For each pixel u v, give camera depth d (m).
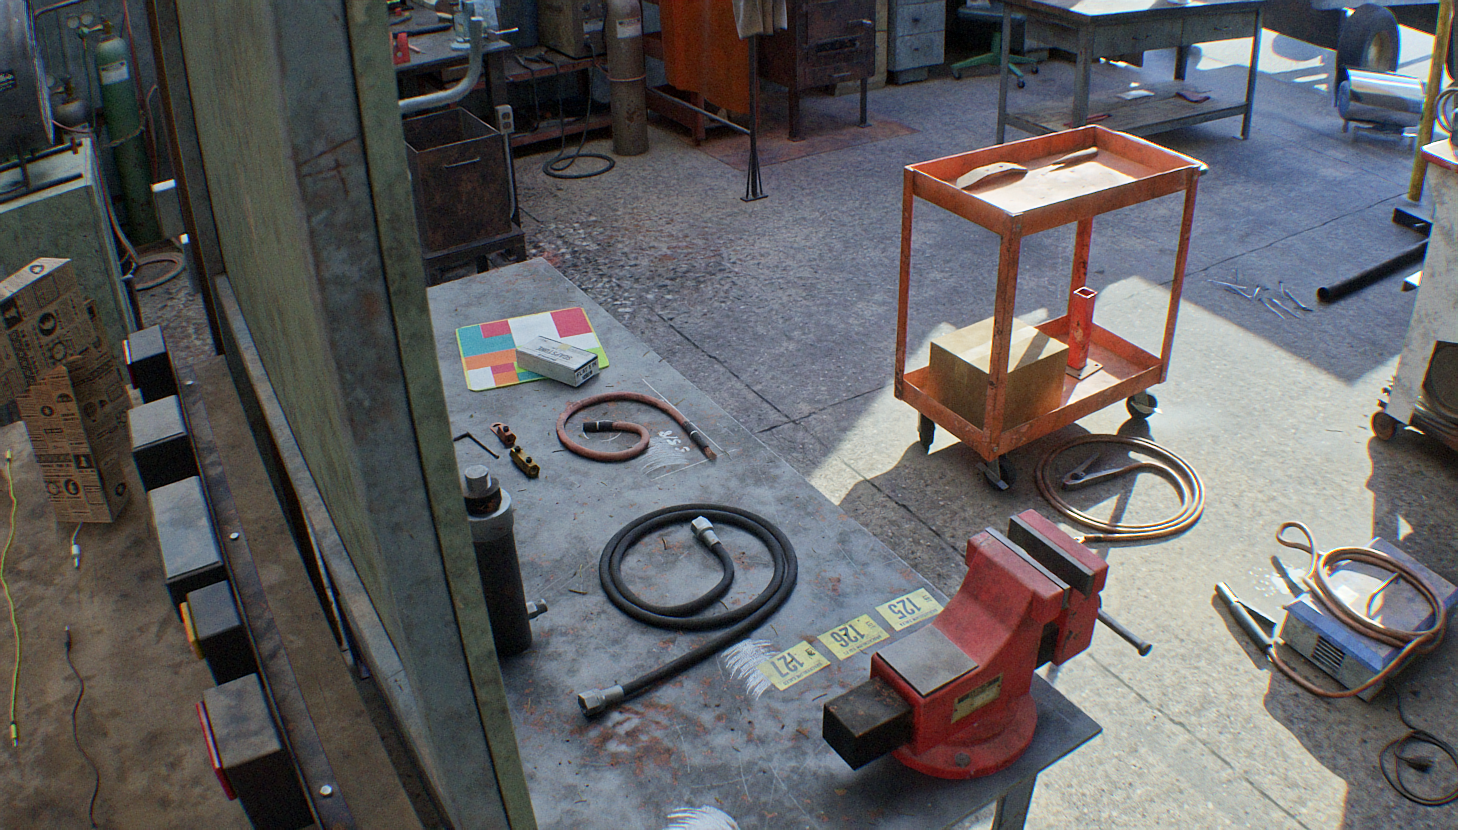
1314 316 3.929
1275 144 5.754
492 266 4.463
